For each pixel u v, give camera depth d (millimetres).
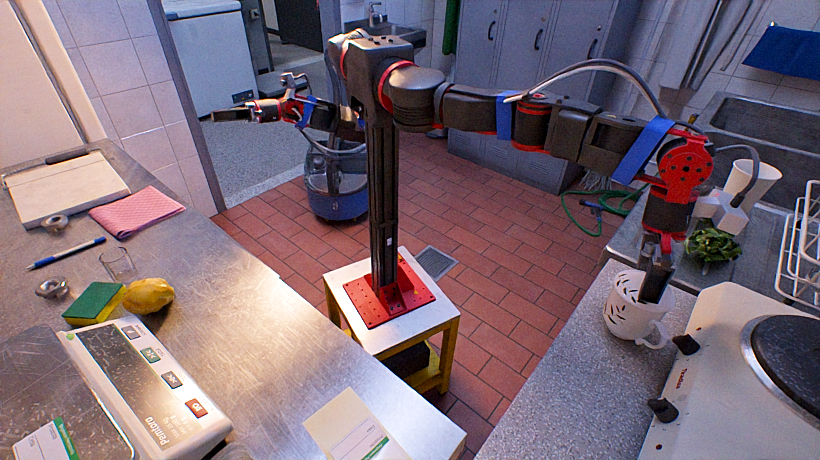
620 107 2518
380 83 754
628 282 604
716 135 1307
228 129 3302
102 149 1123
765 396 504
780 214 946
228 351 639
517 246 2196
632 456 507
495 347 1679
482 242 2218
